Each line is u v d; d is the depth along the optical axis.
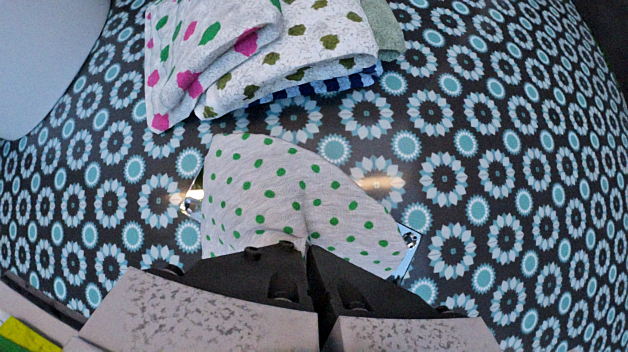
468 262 0.159
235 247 0.114
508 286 0.155
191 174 0.169
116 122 0.177
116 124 0.177
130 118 0.178
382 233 0.115
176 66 0.143
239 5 0.118
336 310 0.053
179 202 0.165
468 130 0.180
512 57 0.200
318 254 0.099
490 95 0.188
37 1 0.104
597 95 0.200
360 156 0.174
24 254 0.147
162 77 0.171
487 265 0.159
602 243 0.161
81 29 0.168
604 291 0.149
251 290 0.054
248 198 0.105
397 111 0.182
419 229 0.164
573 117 0.189
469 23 0.207
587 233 0.163
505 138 0.180
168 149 0.173
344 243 0.119
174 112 0.165
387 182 0.170
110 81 0.186
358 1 0.142
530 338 0.144
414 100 0.184
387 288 0.074
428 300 0.154
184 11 0.158
